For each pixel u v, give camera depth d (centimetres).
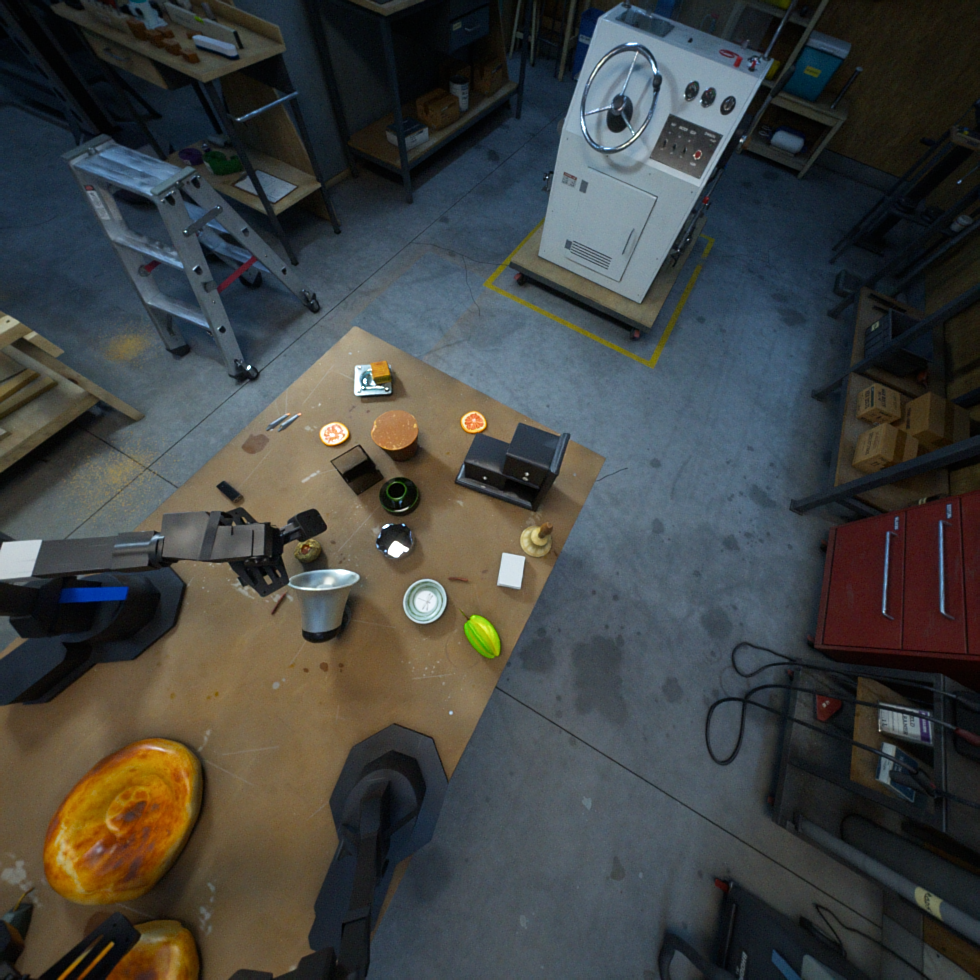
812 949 96.7
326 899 52.3
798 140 324.7
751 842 129.5
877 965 119.9
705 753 139.2
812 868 128.5
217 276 209.0
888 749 111.1
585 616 154.9
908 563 131.6
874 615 133.2
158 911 53.6
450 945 110.5
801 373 232.2
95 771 55.8
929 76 289.1
